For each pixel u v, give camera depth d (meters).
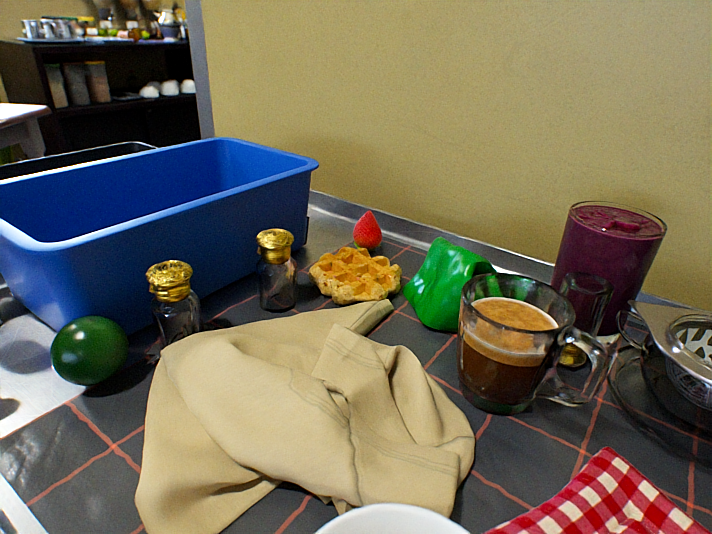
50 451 0.302
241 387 0.310
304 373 0.320
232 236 0.465
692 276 0.490
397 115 0.625
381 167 0.673
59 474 0.288
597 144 0.496
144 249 0.385
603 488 0.272
